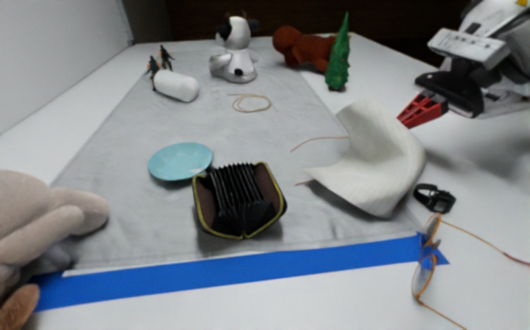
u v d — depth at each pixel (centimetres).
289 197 39.6
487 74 36.1
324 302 26.9
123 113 66.3
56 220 27.7
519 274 29.1
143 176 44.9
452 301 26.7
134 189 42.2
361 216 36.1
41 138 57.0
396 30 418.5
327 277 29.1
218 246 32.8
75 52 88.4
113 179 44.4
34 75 69.8
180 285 28.8
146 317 26.2
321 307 26.5
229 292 28.0
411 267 29.8
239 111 64.7
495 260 30.4
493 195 38.8
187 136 55.7
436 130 54.8
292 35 85.6
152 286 28.8
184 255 31.9
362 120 39.3
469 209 36.7
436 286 28.0
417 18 410.8
